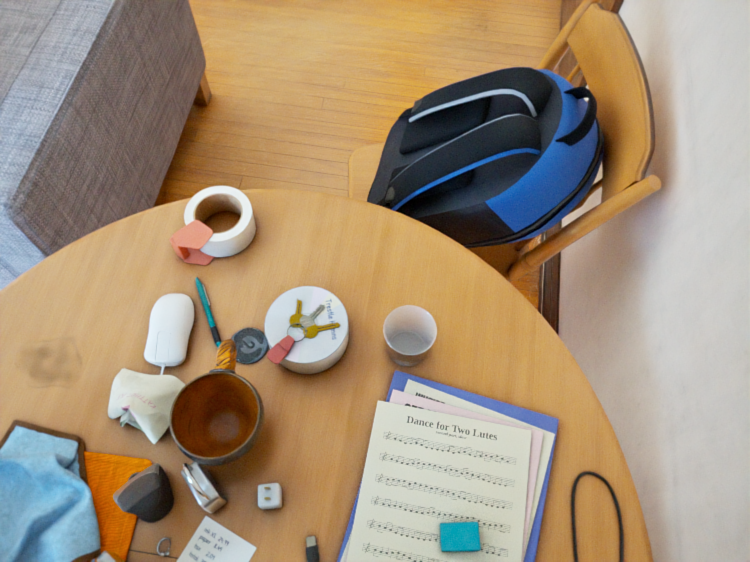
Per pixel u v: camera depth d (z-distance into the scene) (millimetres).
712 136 898
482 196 1043
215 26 2258
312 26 2264
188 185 1949
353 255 1008
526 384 915
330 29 2259
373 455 848
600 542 821
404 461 845
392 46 2225
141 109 1586
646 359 1015
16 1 1681
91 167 1386
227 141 2028
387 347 938
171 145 1795
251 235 1007
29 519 794
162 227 1027
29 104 1266
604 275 1300
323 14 2292
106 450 866
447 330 951
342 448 871
